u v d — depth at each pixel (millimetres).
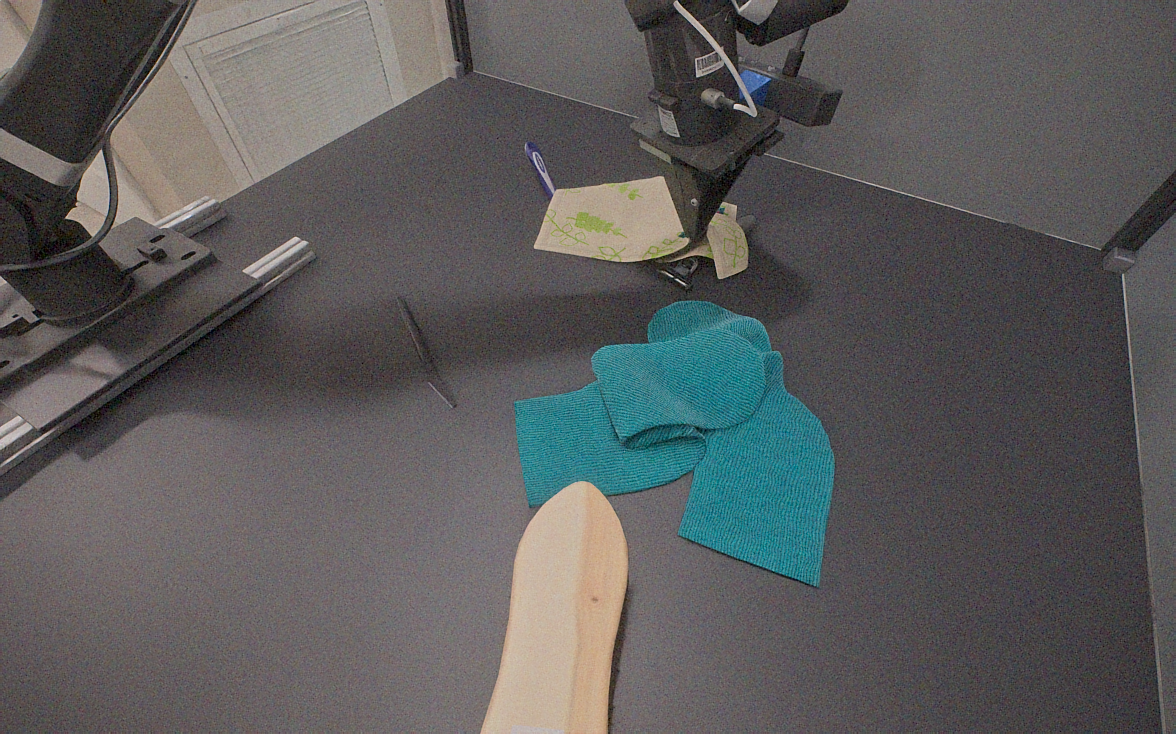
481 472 393
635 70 706
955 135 575
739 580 347
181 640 319
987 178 587
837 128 630
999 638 328
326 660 314
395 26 1474
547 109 761
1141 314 491
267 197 611
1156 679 315
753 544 359
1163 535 359
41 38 290
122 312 447
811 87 406
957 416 433
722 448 406
